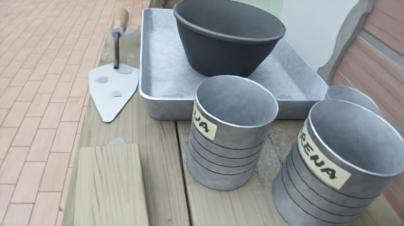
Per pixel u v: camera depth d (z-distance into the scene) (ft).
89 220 0.698
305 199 0.778
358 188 0.654
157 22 1.936
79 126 3.381
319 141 0.688
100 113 1.159
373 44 1.289
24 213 2.339
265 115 0.936
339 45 1.488
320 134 0.960
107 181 0.809
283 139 1.215
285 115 1.288
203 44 1.296
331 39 1.551
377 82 1.263
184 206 0.879
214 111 1.045
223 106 1.037
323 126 0.933
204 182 0.943
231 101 1.021
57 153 2.980
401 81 1.119
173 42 1.826
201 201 0.903
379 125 0.820
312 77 1.464
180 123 1.203
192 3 1.613
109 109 1.189
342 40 1.461
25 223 2.266
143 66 1.293
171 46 1.773
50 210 2.420
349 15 1.392
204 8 1.686
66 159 2.937
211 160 0.861
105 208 0.736
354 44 1.416
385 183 0.641
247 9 1.693
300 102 1.211
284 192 0.865
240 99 1.005
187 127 1.189
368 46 1.315
